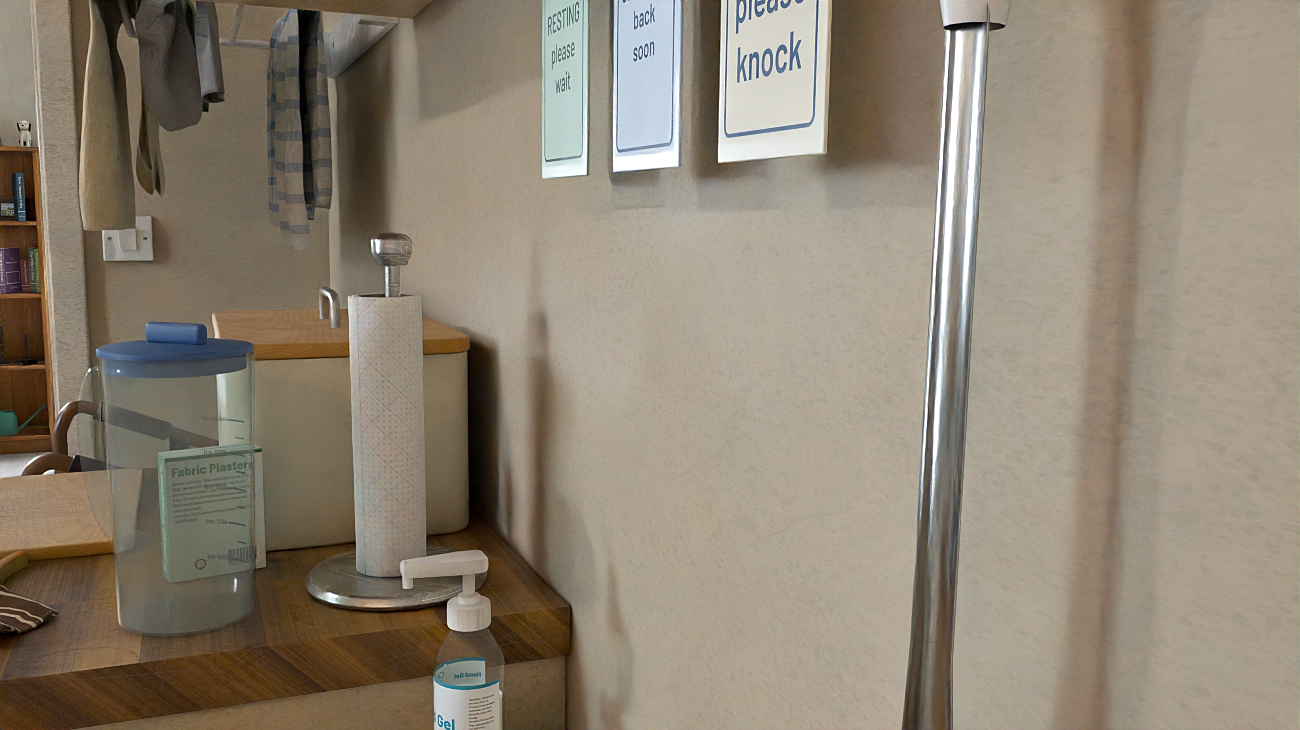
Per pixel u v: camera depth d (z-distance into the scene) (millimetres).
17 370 5617
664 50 543
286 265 2205
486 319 1072
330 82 2108
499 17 985
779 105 441
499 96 996
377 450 864
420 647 815
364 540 880
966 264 333
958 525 336
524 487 972
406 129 1414
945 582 347
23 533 991
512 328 987
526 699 865
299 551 988
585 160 657
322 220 2220
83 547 964
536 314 917
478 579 892
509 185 977
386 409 859
